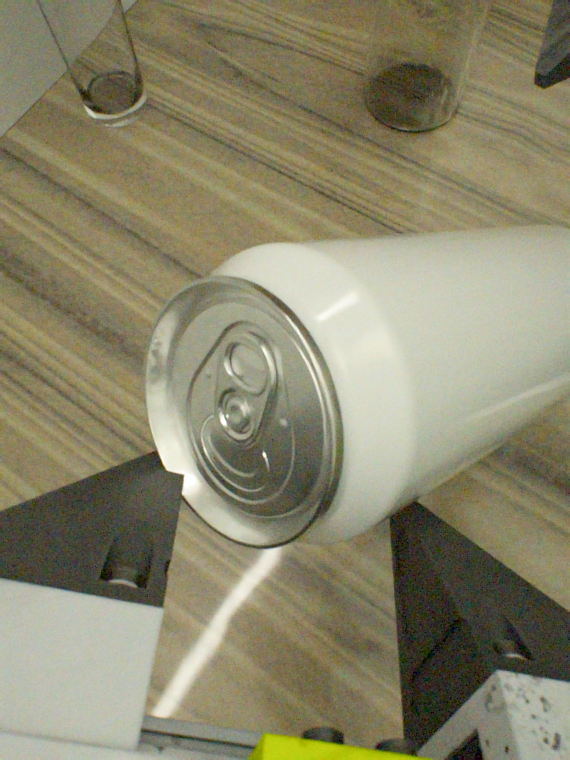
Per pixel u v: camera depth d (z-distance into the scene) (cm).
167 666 43.8
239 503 13.3
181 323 13.5
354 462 11.2
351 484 11.4
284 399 11.8
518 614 12.3
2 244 56.4
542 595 13.3
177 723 9.7
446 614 12.3
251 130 59.9
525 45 62.6
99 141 60.1
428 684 12.5
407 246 14.2
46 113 61.5
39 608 8.9
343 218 56.1
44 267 55.4
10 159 59.7
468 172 57.5
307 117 60.3
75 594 9.2
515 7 64.4
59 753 7.5
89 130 60.6
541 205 56.0
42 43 58.9
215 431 13.4
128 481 13.1
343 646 43.9
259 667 43.6
